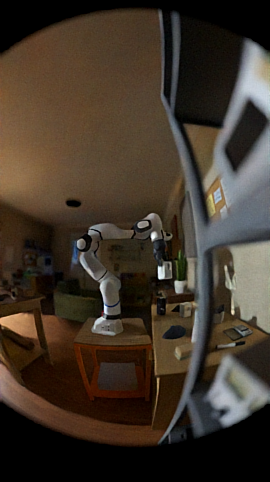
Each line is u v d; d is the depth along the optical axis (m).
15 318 1.432
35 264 3.428
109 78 0.582
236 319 0.534
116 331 0.721
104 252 4.141
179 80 0.189
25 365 0.419
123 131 1.158
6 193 1.951
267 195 0.065
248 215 0.091
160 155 1.517
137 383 0.536
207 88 0.193
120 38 0.219
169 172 1.854
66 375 0.639
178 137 0.268
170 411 0.173
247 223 0.093
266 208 0.068
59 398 0.291
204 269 0.185
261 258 0.463
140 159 1.596
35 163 1.410
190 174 0.231
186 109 0.279
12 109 0.546
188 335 0.511
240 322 0.483
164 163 1.664
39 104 0.647
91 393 0.418
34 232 3.531
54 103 0.698
